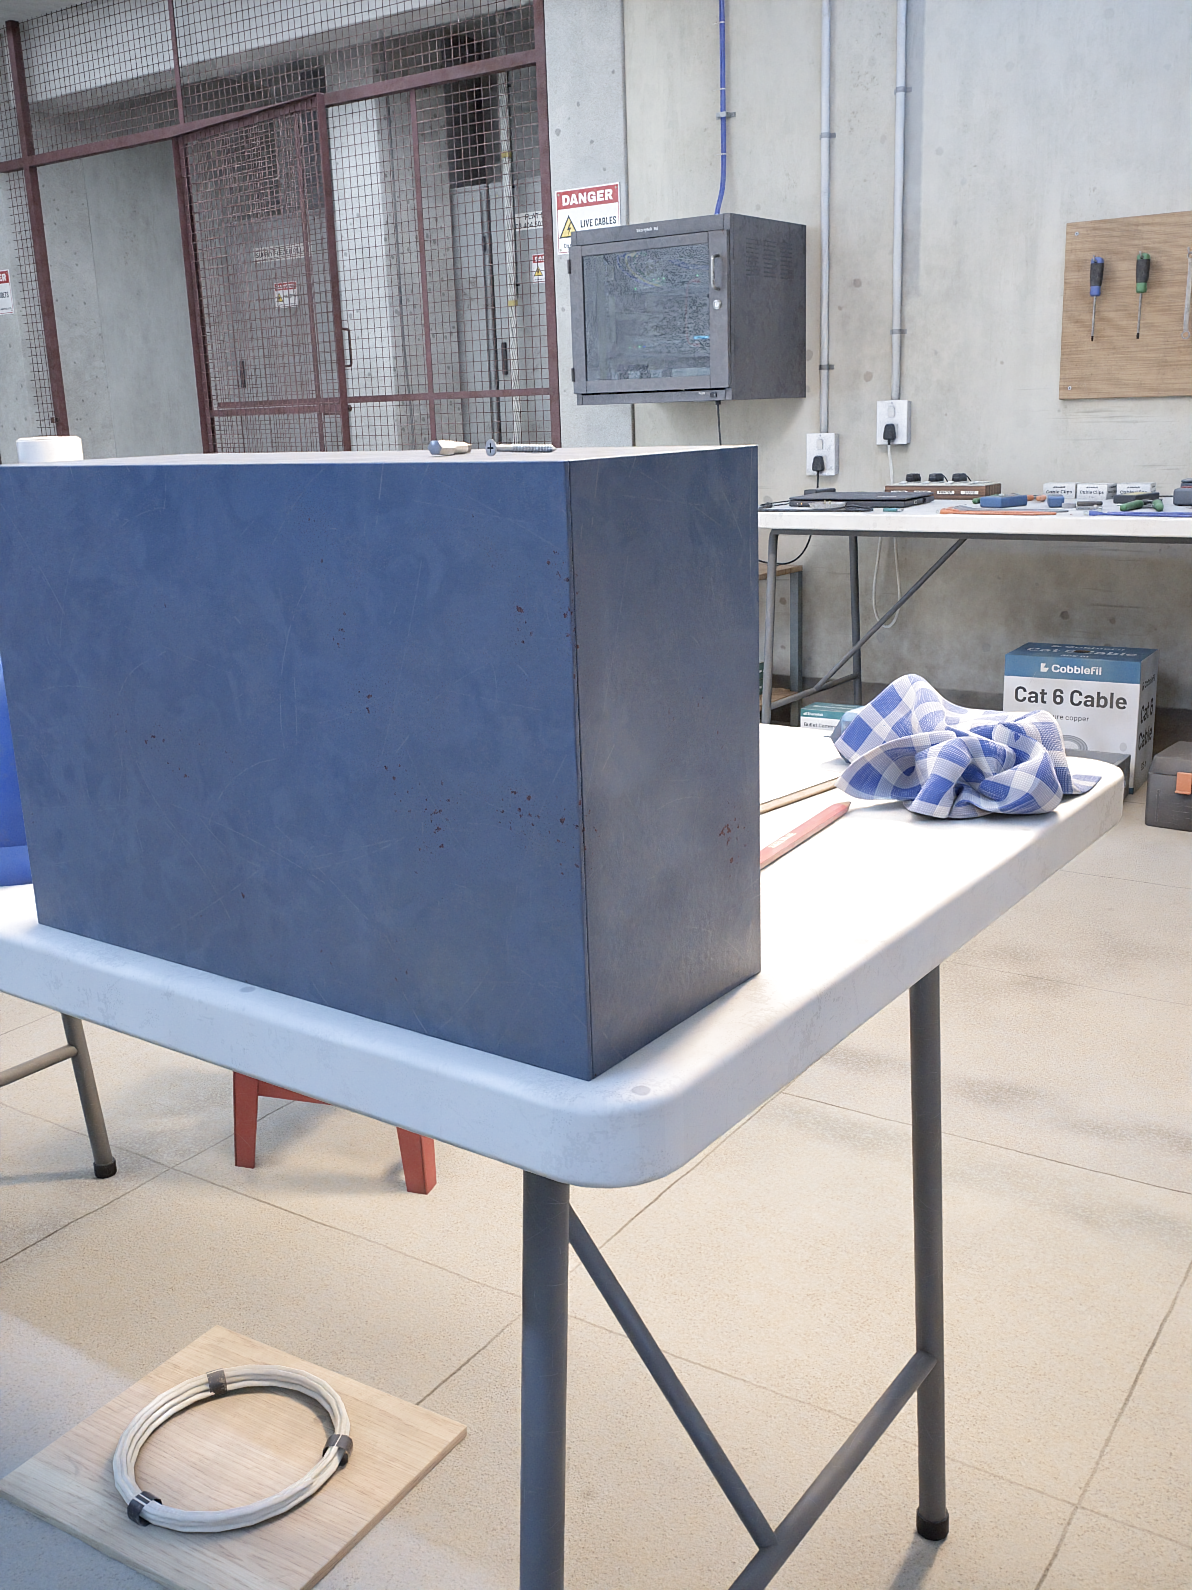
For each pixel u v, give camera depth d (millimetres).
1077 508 3583
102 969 798
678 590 643
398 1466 1460
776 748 1233
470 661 618
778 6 4305
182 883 770
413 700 643
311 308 5655
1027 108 3969
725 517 668
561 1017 634
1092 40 3838
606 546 596
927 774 1020
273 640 686
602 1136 618
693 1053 659
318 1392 1553
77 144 6822
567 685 591
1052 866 1004
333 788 686
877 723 1141
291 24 5506
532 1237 779
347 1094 699
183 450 7515
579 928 617
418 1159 1982
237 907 748
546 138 4849
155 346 7302
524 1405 801
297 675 682
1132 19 3772
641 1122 619
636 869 643
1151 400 3956
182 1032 766
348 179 6359
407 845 665
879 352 4368
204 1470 1463
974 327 4187
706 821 687
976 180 4091
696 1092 640
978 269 4143
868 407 4427
